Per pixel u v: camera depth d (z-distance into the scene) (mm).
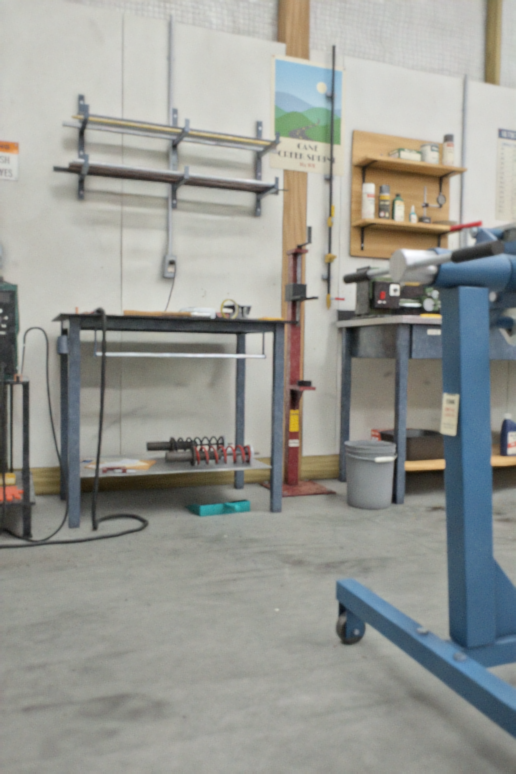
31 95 3085
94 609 1802
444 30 3998
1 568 2127
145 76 3266
